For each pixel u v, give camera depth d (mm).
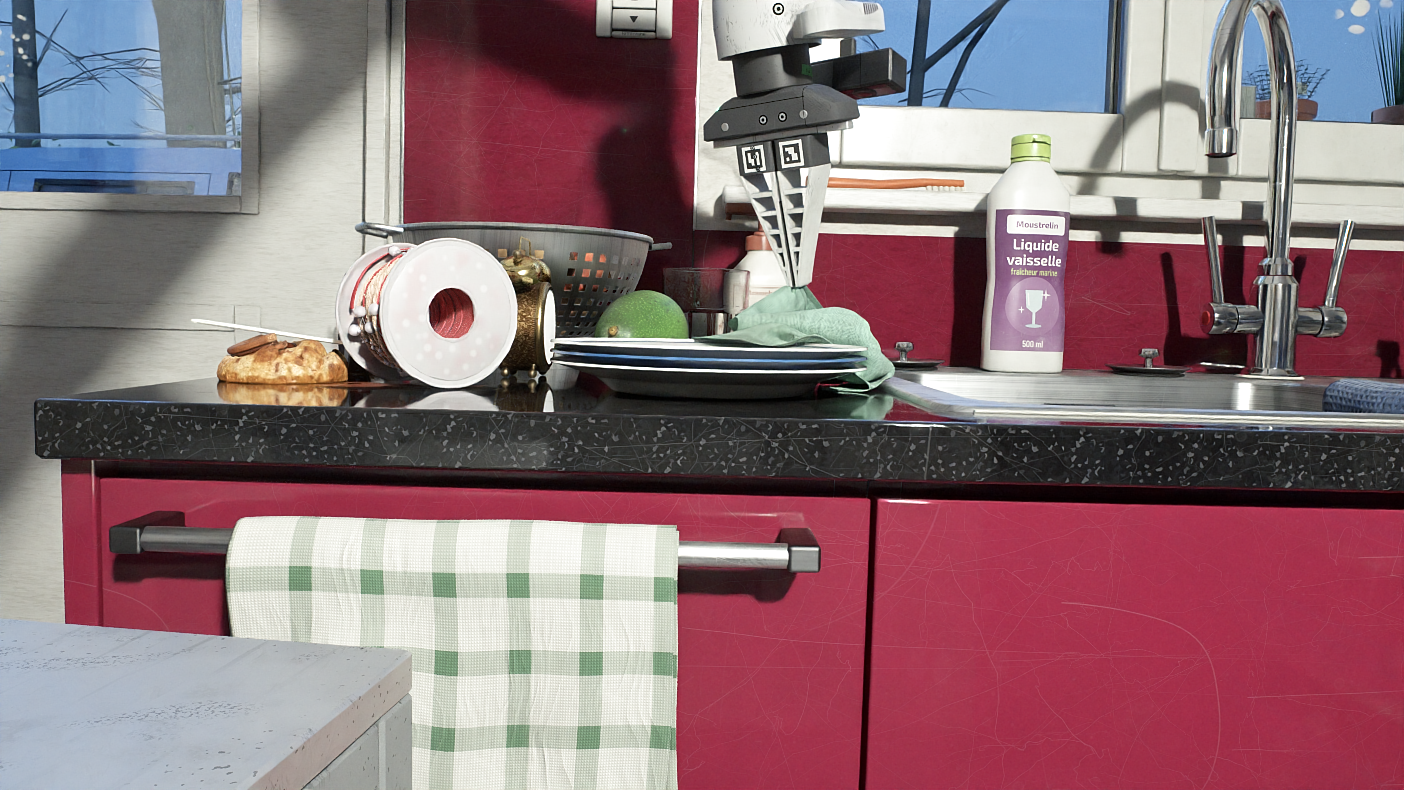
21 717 289
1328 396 858
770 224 737
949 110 1125
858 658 509
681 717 510
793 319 697
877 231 1089
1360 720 512
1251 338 990
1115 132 1127
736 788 513
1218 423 512
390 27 1074
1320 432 482
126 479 502
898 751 512
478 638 455
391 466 482
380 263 642
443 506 503
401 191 1077
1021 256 964
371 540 457
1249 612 507
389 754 342
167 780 254
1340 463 482
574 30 1067
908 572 505
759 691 510
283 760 272
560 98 1072
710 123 723
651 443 480
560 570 452
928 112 1125
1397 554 505
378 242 1076
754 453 481
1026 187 960
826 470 482
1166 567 506
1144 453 481
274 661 343
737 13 667
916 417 503
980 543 504
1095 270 1086
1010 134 1127
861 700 510
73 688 312
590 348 565
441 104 1072
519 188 1079
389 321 577
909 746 512
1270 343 974
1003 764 513
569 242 806
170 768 260
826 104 669
